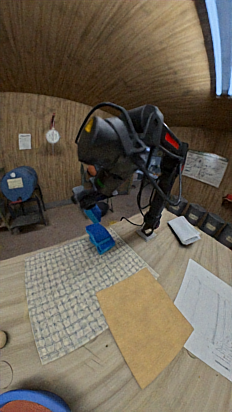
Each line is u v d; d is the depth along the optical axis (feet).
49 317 0.406
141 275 0.897
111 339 0.353
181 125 4.541
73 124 4.611
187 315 0.457
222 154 3.229
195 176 5.012
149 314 0.524
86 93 3.086
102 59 1.166
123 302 0.630
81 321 0.448
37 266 0.780
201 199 5.007
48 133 3.270
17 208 4.770
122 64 1.334
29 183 3.160
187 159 5.156
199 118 2.951
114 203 8.621
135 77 1.851
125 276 0.890
